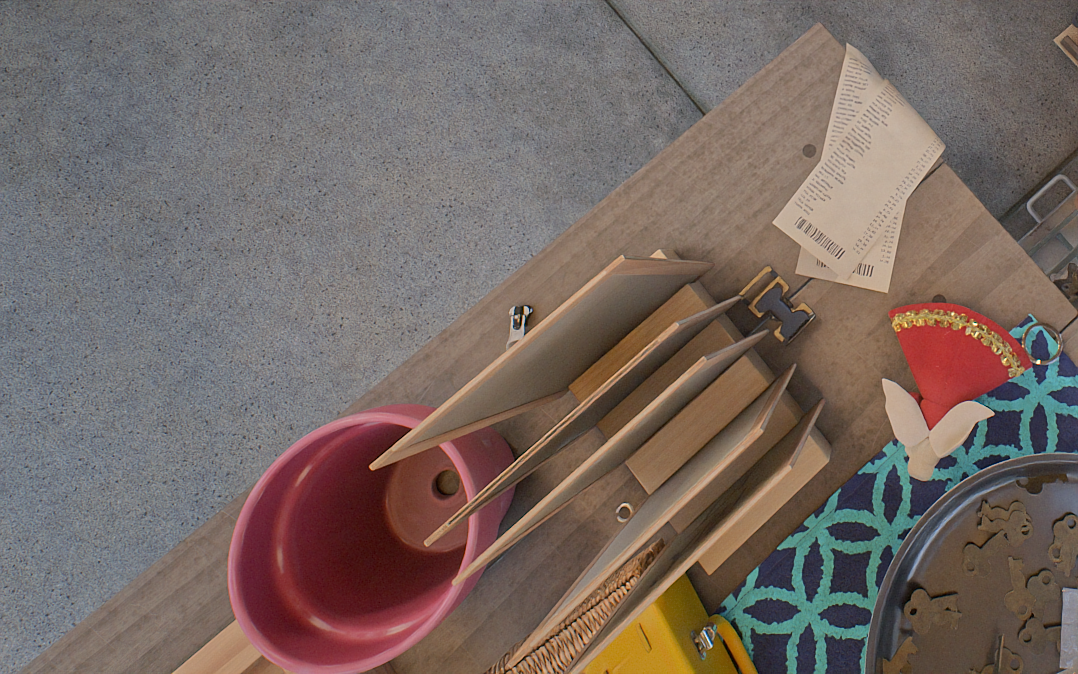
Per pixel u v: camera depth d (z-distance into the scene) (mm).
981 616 664
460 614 672
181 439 1449
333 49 1569
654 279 575
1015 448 691
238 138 1539
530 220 1515
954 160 1541
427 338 1478
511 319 702
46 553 1421
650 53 1573
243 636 639
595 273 718
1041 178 1536
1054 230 1315
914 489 685
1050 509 677
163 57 1564
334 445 605
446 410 453
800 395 701
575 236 723
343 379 1466
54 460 1445
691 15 1587
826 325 711
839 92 746
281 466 572
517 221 1515
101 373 1468
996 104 1560
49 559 1420
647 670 589
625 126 1547
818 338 709
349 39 1573
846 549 677
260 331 1480
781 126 742
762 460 627
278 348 1475
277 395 1461
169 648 669
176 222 1512
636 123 1548
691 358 661
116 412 1457
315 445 588
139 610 673
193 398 1461
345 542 634
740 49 1576
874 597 671
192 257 1501
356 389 1463
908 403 663
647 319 666
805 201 729
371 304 1488
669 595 619
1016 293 717
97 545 1423
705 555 636
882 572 674
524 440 694
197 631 671
